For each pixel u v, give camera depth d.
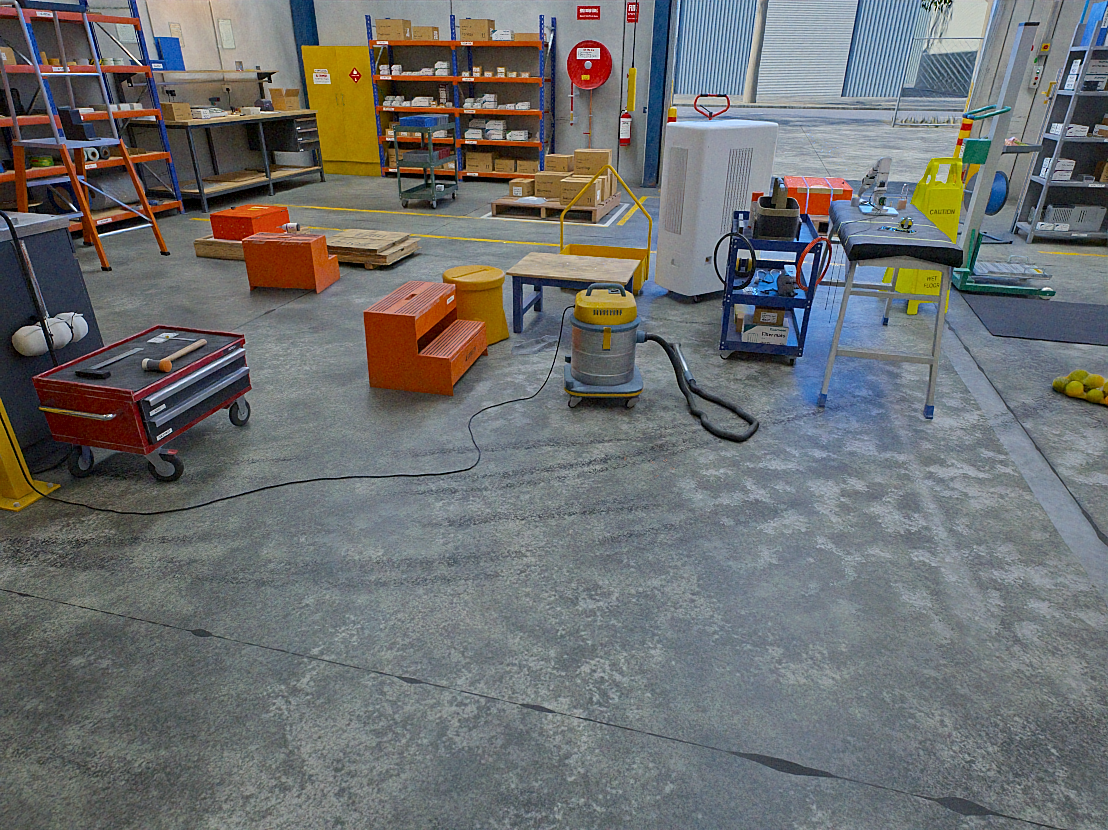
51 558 2.314
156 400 2.568
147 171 7.705
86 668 1.899
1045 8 7.825
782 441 3.078
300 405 3.355
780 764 1.655
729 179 4.537
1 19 6.082
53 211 6.727
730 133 4.395
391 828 1.509
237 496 2.649
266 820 1.523
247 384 3.084
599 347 3.214
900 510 2.607
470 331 3.720
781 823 1.527
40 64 5.835
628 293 3.295
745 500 2.656
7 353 2.673
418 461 2.894
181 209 7.443
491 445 3.021
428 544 2.395
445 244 6.372
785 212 3.590
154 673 1.884
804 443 3.063
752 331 3.887
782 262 4.363
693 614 2.102
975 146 4.884
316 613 2.091
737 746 1.697
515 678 1.877
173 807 1.549
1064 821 1.543
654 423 3.221
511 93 9.645
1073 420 3.289
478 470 2.834
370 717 1.762
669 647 1.982
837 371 3.792
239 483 2.731
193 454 2.929
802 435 3.130
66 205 6.585
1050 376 3.755
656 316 4.598
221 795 1.574
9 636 2.002
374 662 1.923
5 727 1.732
